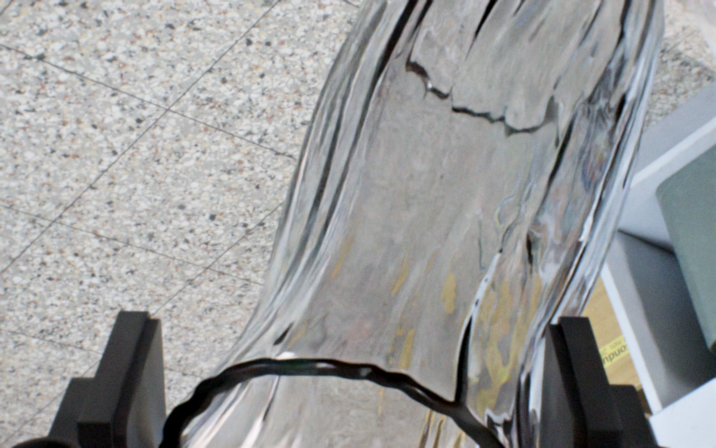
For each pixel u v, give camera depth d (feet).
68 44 6.035
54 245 7.195
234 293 7.932
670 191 7.264
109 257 7.386
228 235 7.455
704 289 6.916
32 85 6.195
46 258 7.272
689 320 7.630
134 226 7.210
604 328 8.038
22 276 7.357
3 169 6.619
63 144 6.565
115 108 6.437
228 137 6.785
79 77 6.218
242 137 6.808
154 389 0.773
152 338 0.765
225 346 8.388
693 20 6.819
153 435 0.771
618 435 0.676
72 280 7.485
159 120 6.572
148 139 6.668
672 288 7.715
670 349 7.258
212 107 6.578
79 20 5.933
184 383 8.646
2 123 6.355
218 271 7.715
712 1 1.883
